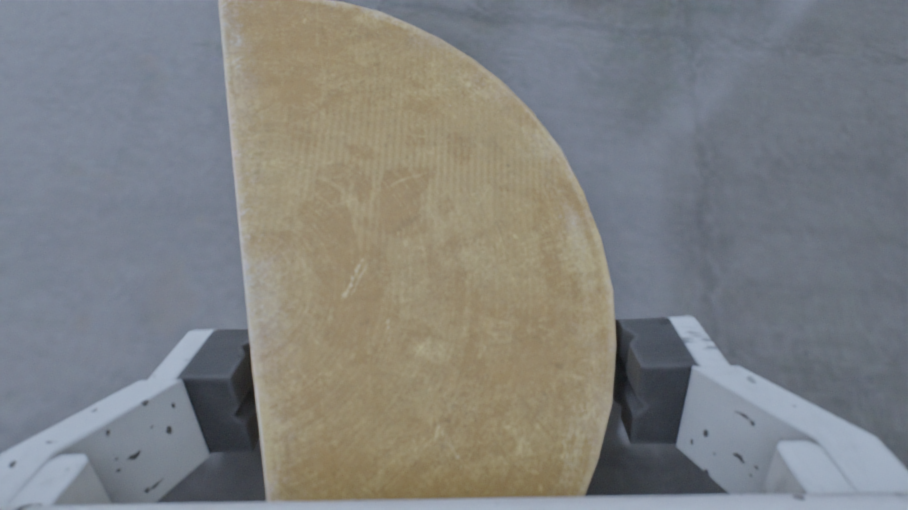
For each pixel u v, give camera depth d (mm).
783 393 76
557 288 95
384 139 101
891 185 138
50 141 129
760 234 131
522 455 86
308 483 81
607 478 110
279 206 94
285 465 81
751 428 76
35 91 133
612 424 114
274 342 87
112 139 130
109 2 143
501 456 85
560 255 97
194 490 105
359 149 100
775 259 129
